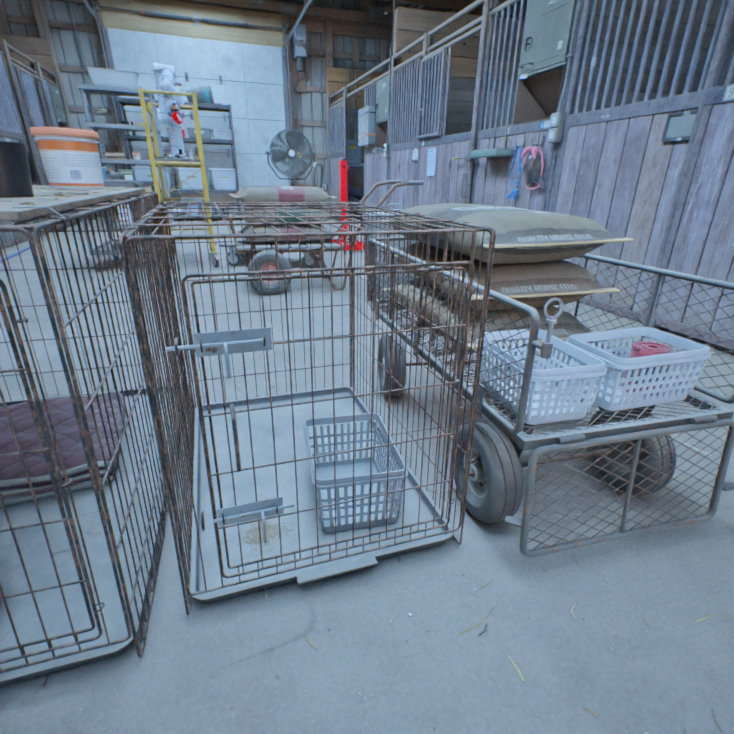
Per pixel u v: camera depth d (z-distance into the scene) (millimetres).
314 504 1261
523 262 1279
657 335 1194
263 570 1052
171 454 933
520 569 1084
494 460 1102
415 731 773
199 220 9032
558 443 956
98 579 1031
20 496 1258
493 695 826
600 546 1157
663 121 2685
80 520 1202
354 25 9376
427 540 1106
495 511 1117
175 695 823
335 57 9511
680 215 2565
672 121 2626
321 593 1014
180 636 923
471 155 4281
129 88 6593
